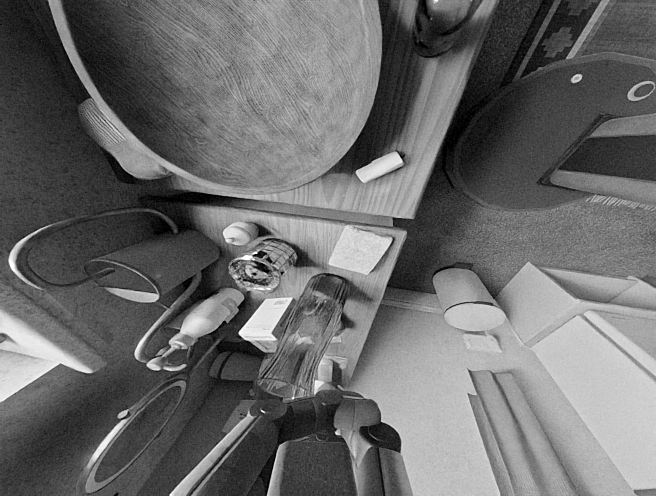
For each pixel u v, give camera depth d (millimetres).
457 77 189
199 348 640
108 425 422
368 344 998
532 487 544
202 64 202
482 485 602
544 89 534
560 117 562
